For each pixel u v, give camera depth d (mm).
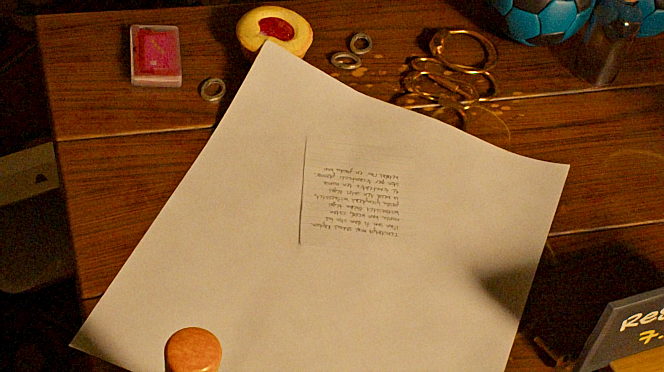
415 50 974
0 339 1578
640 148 928
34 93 1917
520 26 955
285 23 933
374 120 899
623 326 715
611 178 899
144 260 776
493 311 785
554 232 850
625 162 914
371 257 804
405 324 767
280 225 815
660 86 987
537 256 820
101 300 748
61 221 1733
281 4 991
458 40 992
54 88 879
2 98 1898
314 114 893
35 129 1860
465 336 768
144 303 751
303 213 824
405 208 840
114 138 852
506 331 772
